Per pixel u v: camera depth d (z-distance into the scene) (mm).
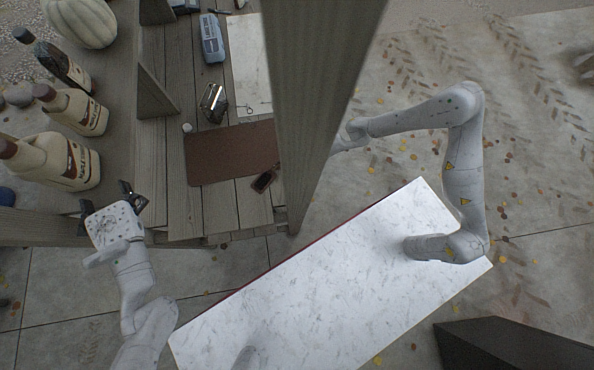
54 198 588
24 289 1646
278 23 123
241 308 881
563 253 1730
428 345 1555
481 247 631
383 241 955
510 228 1782
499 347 1146
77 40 664
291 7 116
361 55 154
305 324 866
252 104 1093
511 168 1926
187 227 928
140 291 481
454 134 577
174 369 1511
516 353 1075
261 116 1077
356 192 1861
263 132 1048
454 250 647
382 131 683
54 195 590
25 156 449
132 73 702
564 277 1681
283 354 838
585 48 2298
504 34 2346
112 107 666
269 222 935
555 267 1701
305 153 297
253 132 1048
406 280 912
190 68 1155
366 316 875
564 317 1606
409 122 590
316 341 850
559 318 1604
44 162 471
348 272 919
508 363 1005
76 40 663
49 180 508
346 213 1812
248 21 1243
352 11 123
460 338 1291
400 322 869
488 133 2020
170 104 1008
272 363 830
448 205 1833
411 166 1928
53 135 504
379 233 964
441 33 2347
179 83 1129
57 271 1682
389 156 1953
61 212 578
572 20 2405
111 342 1554
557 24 2388
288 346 845
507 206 1832
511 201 1844
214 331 858
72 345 1548
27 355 1531
